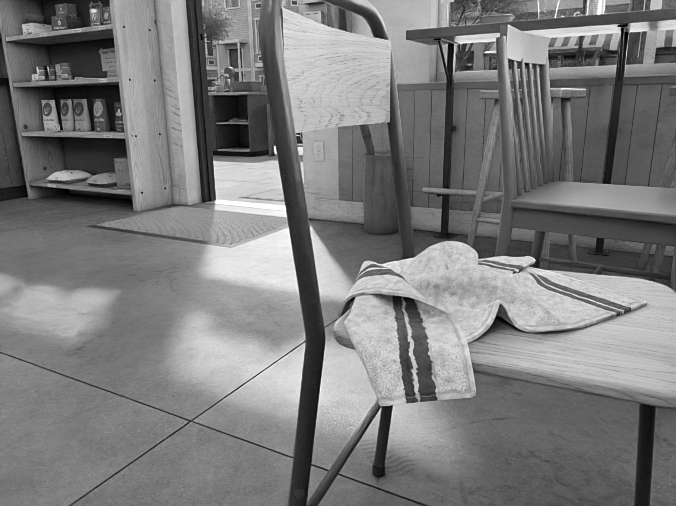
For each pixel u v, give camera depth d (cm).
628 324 61.0
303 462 62.1
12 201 419.9
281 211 364.9
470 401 130.8
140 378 144.2
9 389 139.6
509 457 110.1
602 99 247.0
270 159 705.9
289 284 217.4
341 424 122.2
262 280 222.8
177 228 316.6
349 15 287.9
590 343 56.4
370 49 77.0
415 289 66.0
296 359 153.6
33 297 207.0
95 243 287.2
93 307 195.7
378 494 100.3
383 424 101.1
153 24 363.3
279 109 52.7
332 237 292.3
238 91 743.5
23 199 428.3
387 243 278.2
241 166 631.4
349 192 323.3
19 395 136.7
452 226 296.4
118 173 377.9
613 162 243.4
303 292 56.8
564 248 263.8
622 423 121.0
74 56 412.0
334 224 323.5
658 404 47.1
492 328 60.4
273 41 51.5
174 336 170.1
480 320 59.8
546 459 109.3
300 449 61.6
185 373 146.6
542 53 158.5
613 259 244.5
